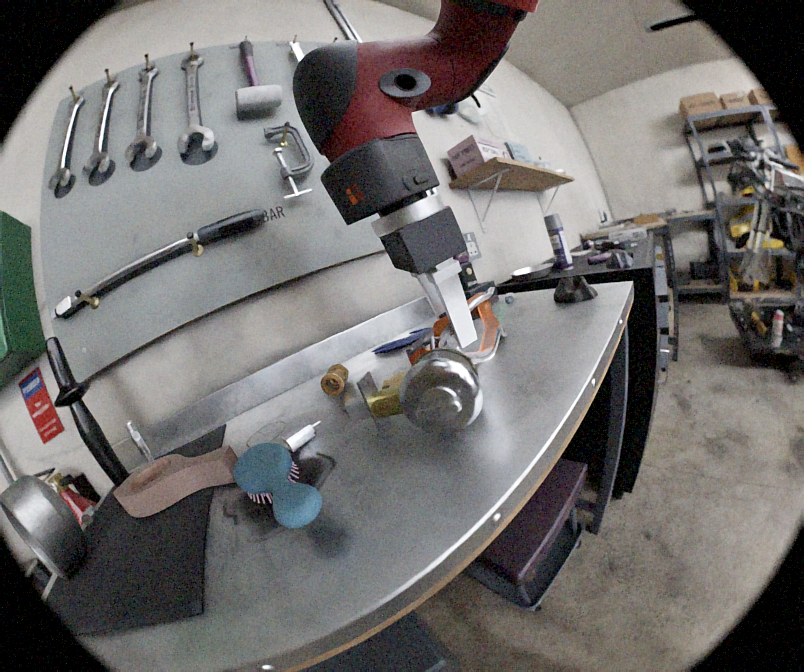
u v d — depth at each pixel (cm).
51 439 17.0
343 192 16.2
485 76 15.0
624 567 37.1
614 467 44.8
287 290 48.2
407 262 21.5
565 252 62.1
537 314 37.4
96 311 24.5
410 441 19.4
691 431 60.9
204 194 34.6
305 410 33.2
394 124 15.1
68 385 15.0
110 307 26.3
